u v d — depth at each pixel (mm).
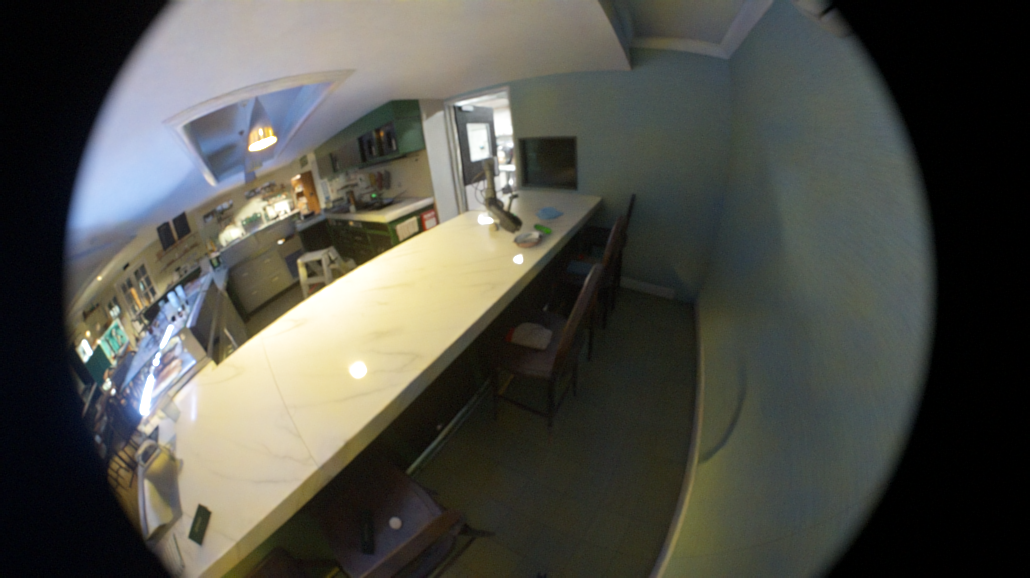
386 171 2984
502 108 6435
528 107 2037
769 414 451
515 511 927
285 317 953
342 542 382
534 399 1525
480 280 1060
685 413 1204
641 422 1245
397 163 2885
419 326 838
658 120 1489
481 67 1460
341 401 573
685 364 1526
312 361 706
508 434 1330
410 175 2868
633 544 648
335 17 398
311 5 268
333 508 479
